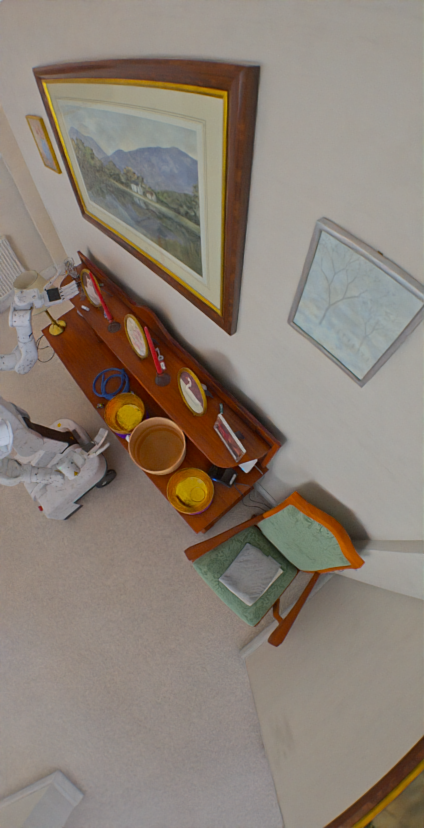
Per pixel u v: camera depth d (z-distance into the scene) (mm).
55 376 2513
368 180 306
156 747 1398
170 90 375
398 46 154
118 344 1351
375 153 271
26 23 404
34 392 2452
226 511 1998
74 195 1031
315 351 665
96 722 1455
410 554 778
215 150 433
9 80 713
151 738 1428
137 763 1330
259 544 1560
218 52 277
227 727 1481
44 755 1286
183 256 795
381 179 292
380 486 801
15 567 1886
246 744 1420
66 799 1056
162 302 1206
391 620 948
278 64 249
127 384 1611
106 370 1653
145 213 774
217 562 1522
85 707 1499
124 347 1344
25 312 1119
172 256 842
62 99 592
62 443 1672
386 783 344
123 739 1411
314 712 767
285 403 958
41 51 475
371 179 302
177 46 299
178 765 1339
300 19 183
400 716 519
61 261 2898
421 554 722
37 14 361
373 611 1100
